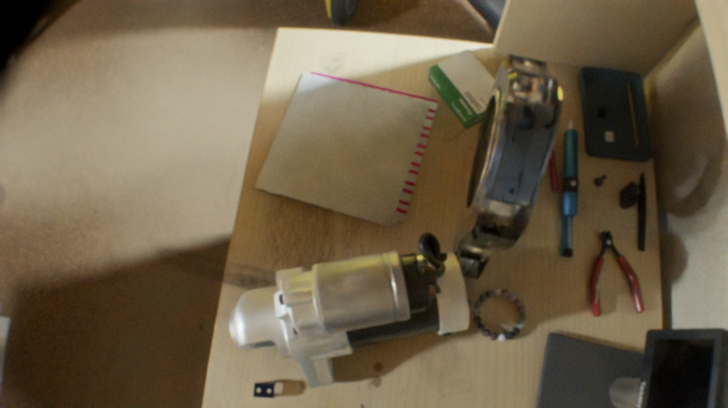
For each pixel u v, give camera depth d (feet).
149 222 4.258
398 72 1.870
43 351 3.920
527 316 1.641
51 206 4.272
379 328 1.359
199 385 3.913
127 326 4.013
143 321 4.030
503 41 1.813
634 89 1.882
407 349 1.601
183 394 3.889
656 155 1.899
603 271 1.690
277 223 1.698
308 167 1.740
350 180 1.732
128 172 4.378
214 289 4.122
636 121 1.842
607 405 1.538
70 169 4.375
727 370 0.851
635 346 1.625
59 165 4.384
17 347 3.914
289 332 1.225
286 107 1.816
